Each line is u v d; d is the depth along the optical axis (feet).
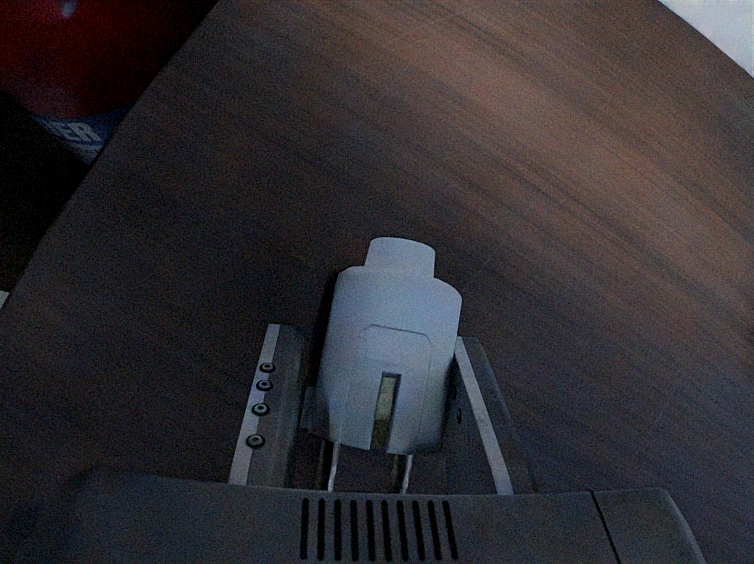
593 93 0.560
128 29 0.685
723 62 0.596
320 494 0.229
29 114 0.838
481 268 0.515
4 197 1.440
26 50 0.630
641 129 0.561
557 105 0.551
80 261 0.472
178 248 0.485
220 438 0.466
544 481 0.494
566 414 0.505
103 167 0.487
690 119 0.573
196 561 0.191
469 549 0.211
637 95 0.567
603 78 0.564
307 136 0.514
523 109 0.545
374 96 0.528
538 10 0.568
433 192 0.521
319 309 0.493
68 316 0.464
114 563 0.183
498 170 0.532
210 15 0.522
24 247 1.689
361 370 0.375
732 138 0.579
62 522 0.197
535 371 0.508
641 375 0.520
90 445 0.450
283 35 0.527
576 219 0.535
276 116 0.513
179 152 0.497
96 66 0.699
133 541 0.194
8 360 0.450
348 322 0.387
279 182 0.505
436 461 0.485
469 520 0.224
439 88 0.537
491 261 0.518
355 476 0.475
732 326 0.542
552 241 0.528
